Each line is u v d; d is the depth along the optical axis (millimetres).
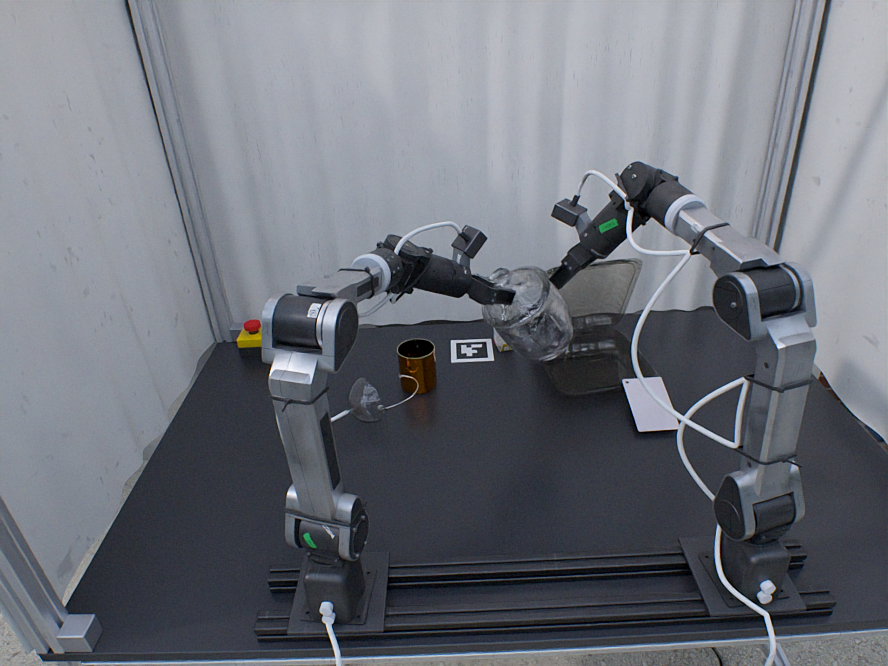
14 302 840
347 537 749
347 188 1413
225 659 849
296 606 833
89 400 1022
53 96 953
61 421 922
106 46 1111
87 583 924
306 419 672
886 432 1096
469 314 1569
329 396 1322
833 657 1627
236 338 1546
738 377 1299
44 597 799
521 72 1287
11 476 822
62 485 924
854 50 1120
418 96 1314
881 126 1069
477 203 1432
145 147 1244
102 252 1063
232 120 1338
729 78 1284
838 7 1150
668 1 1213
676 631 807
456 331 1535
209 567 942
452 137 1353
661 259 1503
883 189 1067
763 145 1360
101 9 1097
